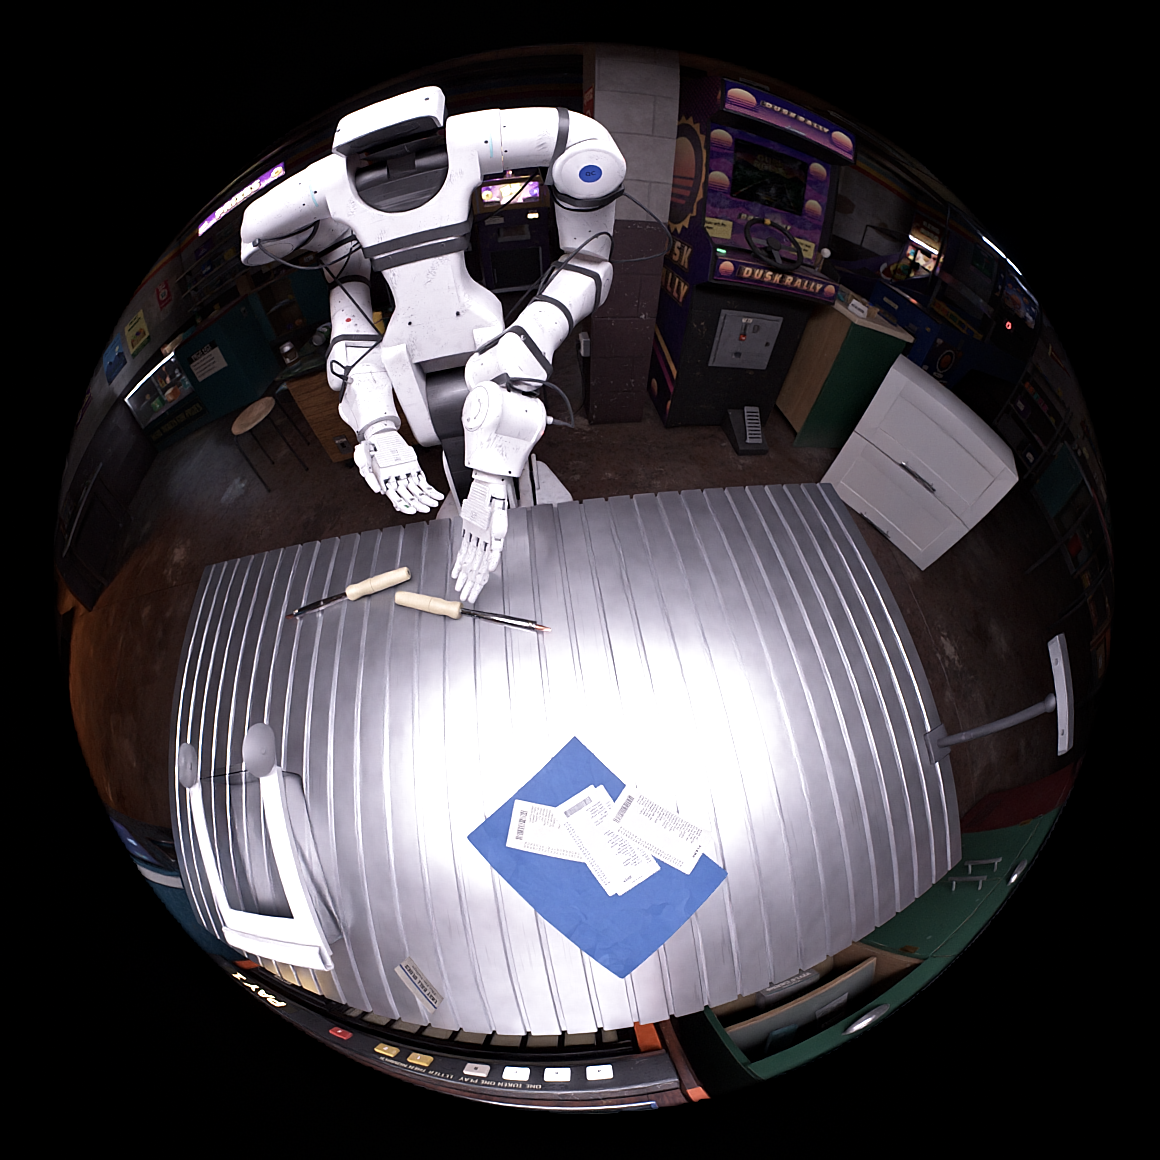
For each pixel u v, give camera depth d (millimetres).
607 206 365
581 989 294
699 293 1234
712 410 1813
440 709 490
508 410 418
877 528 1538
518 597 581
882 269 2886
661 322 1625
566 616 565
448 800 427
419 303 402
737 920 339
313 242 342
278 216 199
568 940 334
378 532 649
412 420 570
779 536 647
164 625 1250
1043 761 798
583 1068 183
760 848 390
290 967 233
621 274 1201
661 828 412
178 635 1231
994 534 1624
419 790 440
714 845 397
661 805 427
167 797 798
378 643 537
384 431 508
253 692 487
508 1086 123
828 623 558
